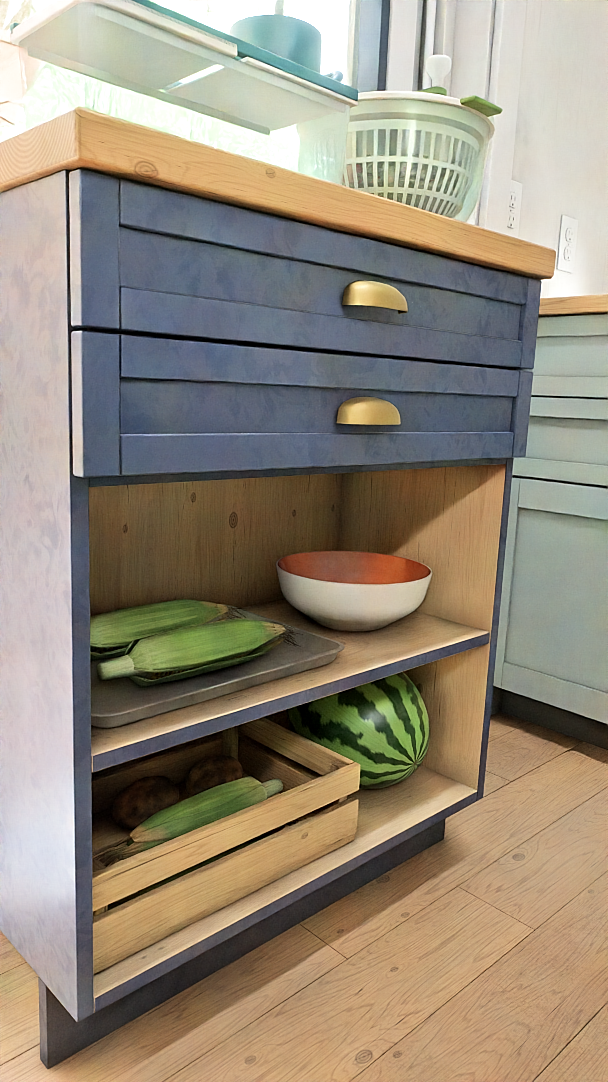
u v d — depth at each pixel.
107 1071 0.827
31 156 0.638
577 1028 0.910
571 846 1.284
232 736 1.196
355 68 1.520
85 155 0.593
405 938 1.049
